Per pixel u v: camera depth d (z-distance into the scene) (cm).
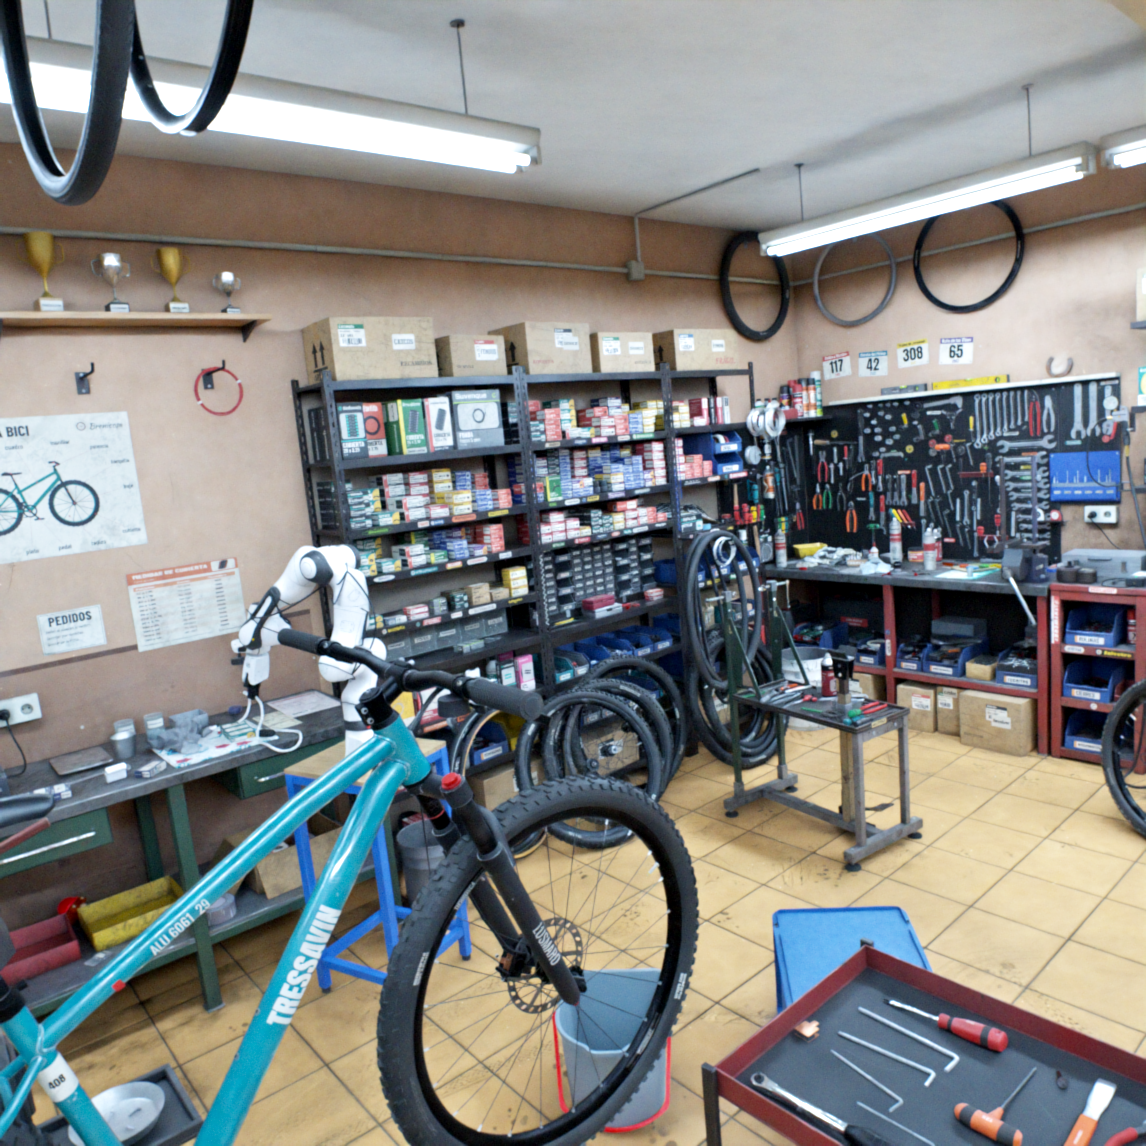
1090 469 453.0
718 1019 264.8
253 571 352.1
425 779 134.0
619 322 474.8
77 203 117.7
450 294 404.8
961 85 320.5
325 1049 267.1
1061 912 301.2
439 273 400.4
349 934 307.6
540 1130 156.1
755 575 464.6
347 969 287.5
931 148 397.0
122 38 94.3
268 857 314.6
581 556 445.6
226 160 329.2
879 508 553.5
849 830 369.8
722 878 349.4
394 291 386.0
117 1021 289.0
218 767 287.3
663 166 391.5
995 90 328.1
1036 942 285.9
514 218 425.8
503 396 426.9
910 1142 114.6
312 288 361.4
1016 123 369.6
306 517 365.5
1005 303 473.4
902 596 549.8
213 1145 115.4
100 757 295.8
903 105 337.5
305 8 224.0
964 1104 117.8
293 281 355.9
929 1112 119.4
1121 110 361.3
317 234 361.4
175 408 328.9
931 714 481.6
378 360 349.9
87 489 310.5
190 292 329.9
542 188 408.5
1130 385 433.6
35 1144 101.6
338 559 279.2
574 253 451.7
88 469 310.4
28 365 296.3
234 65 114.2
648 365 448.1
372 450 361.9
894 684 497.7
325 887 125.3
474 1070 252.3
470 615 384.2
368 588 385.4
